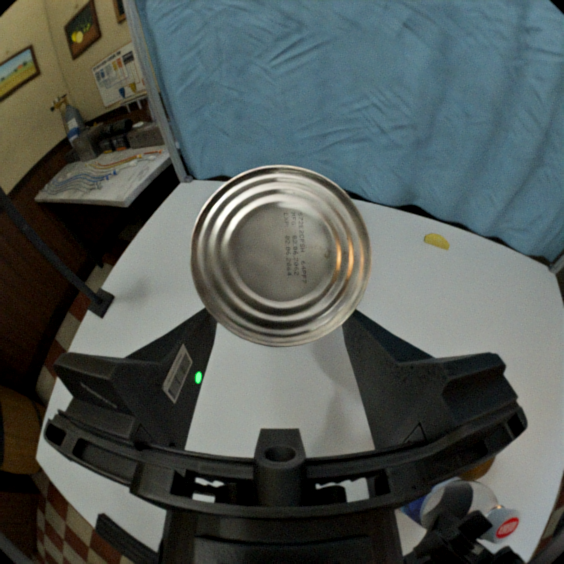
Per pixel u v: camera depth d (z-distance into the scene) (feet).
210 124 1.642
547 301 1.121
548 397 0.748
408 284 1.344
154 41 0.939
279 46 0.959
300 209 0.324
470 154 1.085
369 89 1.077
